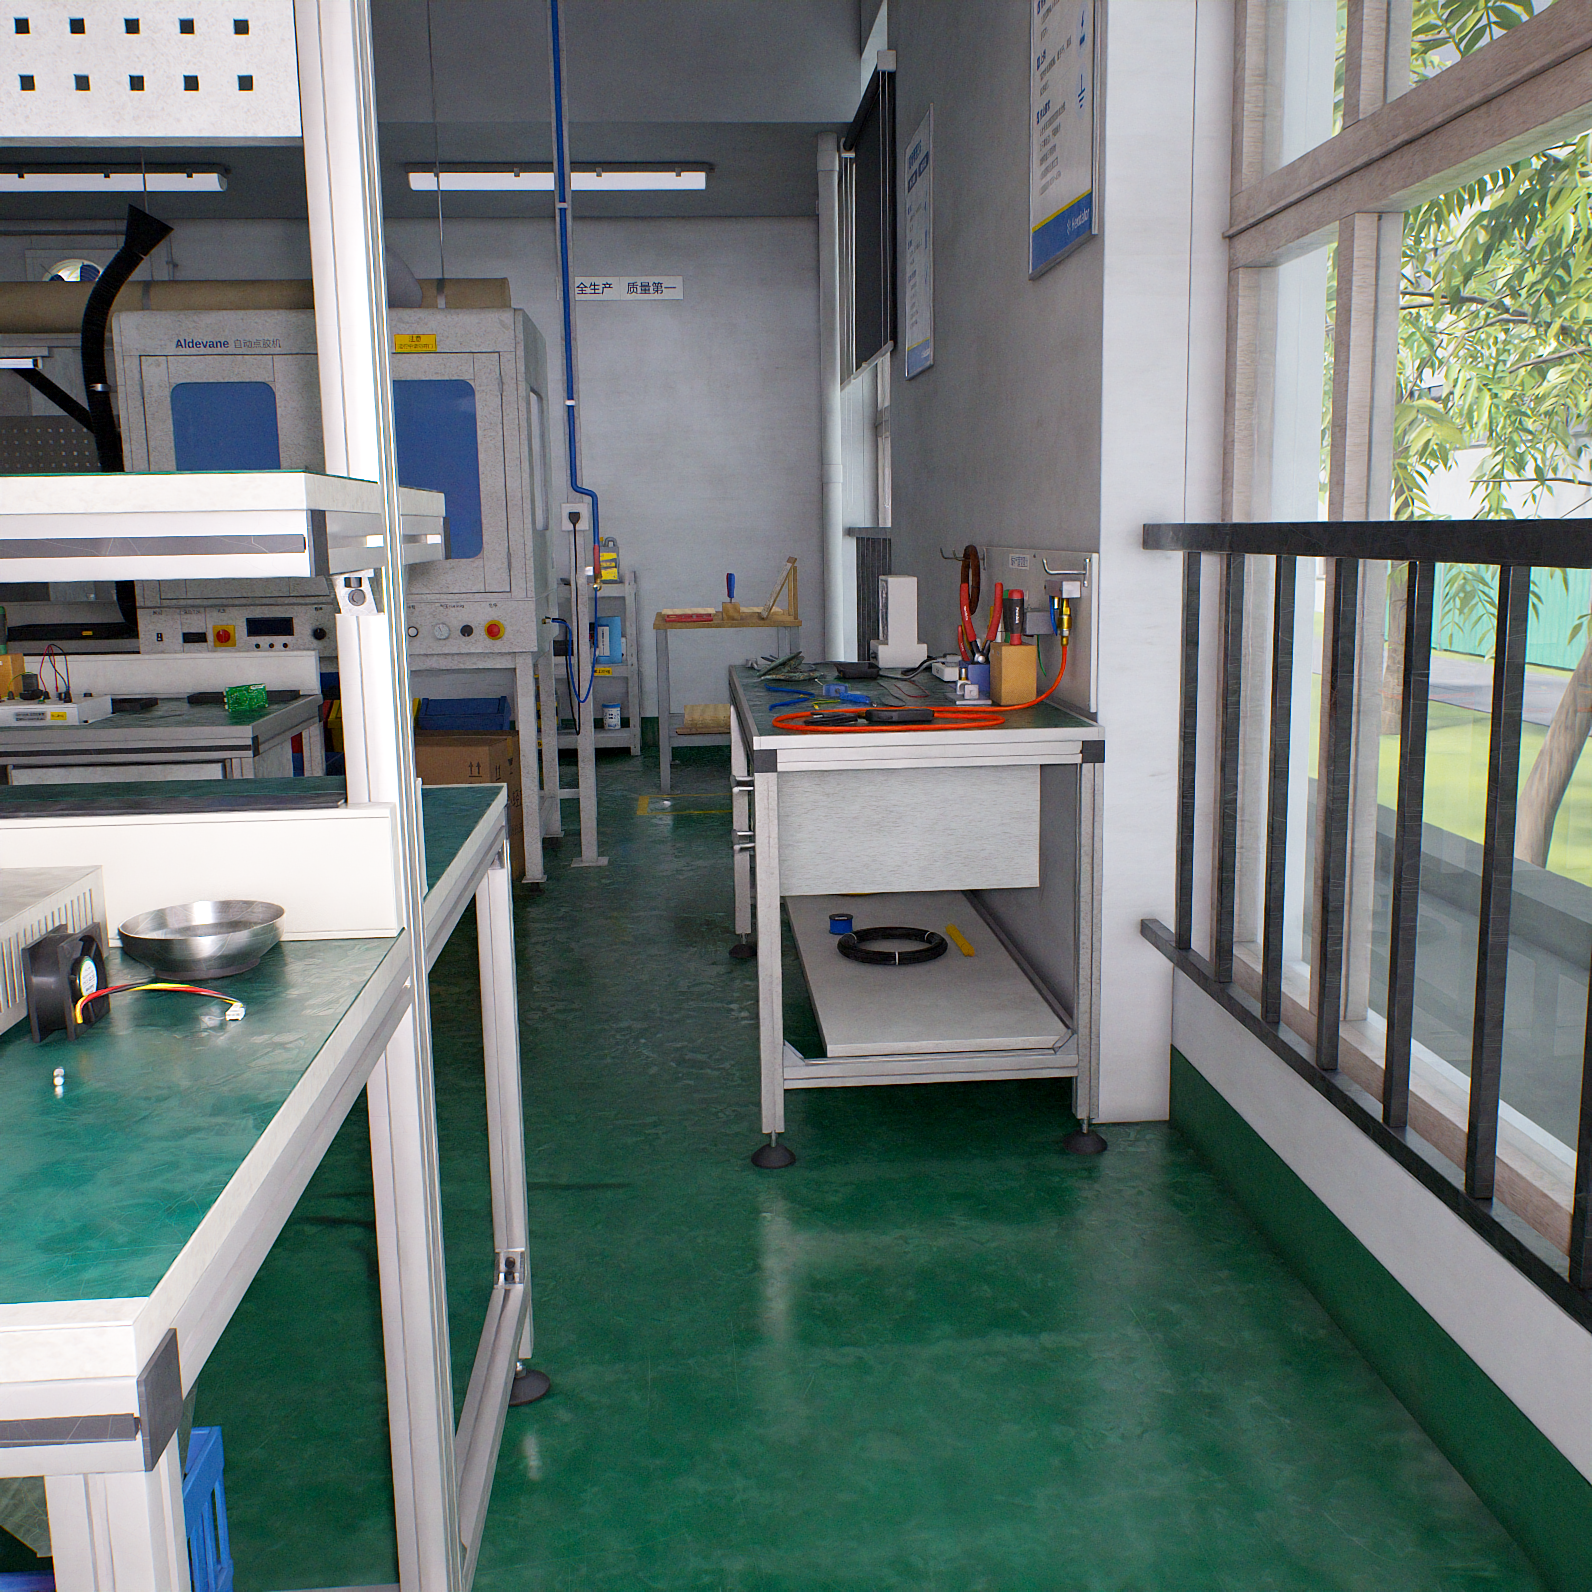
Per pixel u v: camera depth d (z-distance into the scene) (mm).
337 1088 967
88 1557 623
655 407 7745
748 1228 2470
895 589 3748
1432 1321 1858
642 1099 3038
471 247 7557
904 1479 1813
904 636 3768
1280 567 2114
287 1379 2052
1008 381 3403
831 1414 1948
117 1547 623
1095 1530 1715
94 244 7430
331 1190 2642
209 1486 1003
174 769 2958
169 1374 642
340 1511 1772
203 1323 703
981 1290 2257
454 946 4188
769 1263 2351
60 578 925
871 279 5591
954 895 3817
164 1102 846
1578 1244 1442
